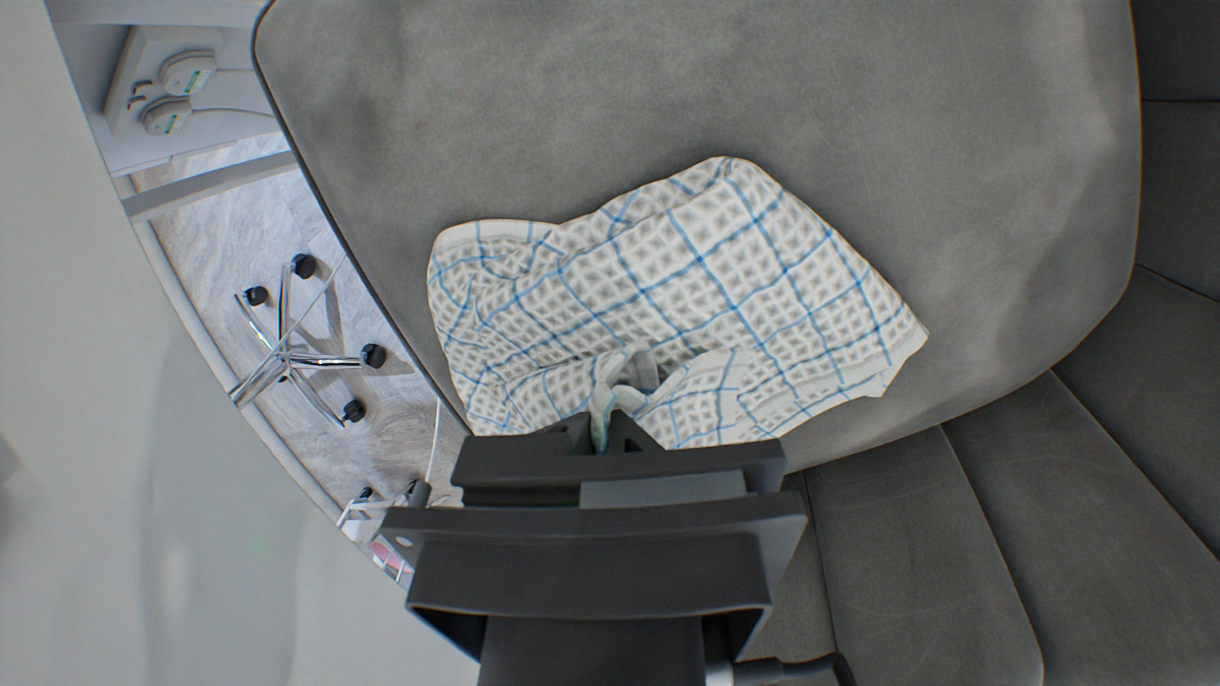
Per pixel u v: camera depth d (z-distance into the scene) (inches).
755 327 6.69
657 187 6.57
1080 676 3.16
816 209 6.47
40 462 2.28
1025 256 5.75
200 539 4.11
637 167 6.78
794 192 6.42
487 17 5.77
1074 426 6.31
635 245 6.17
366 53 6.38
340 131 7.39
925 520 7.72
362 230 8.59
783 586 8.62
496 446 4.45
